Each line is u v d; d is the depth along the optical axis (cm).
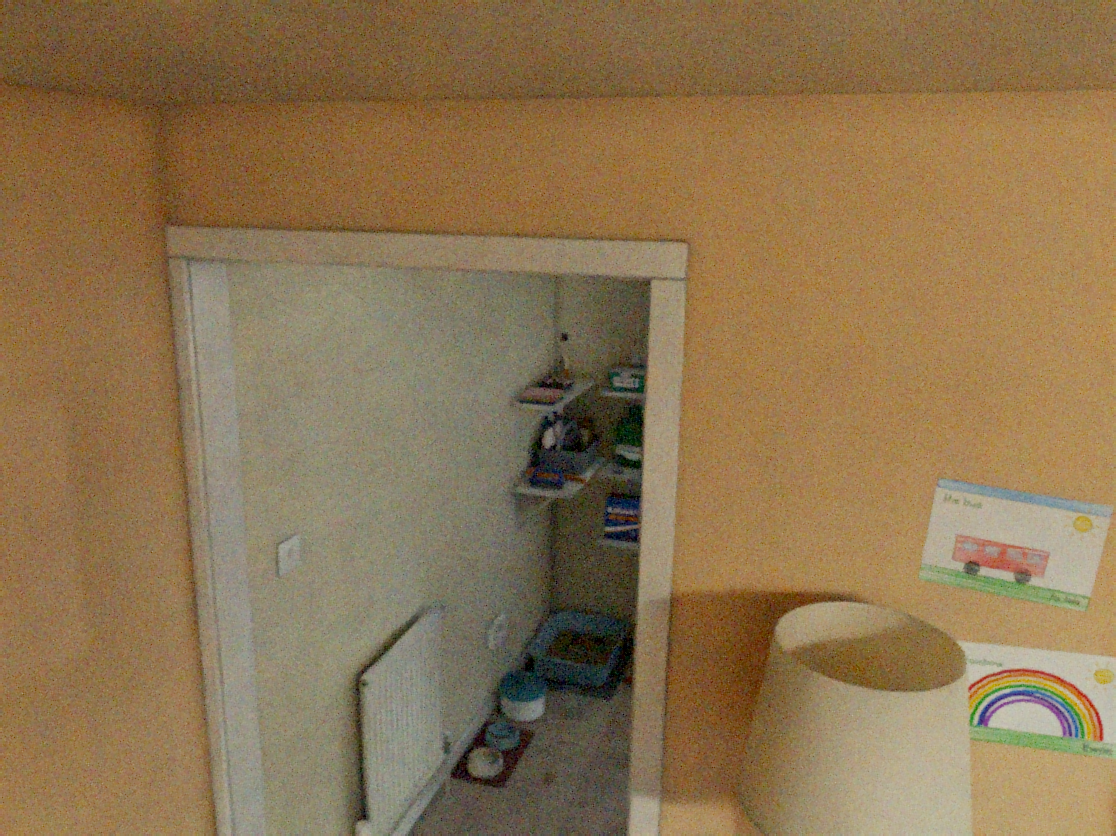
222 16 82.3
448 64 110.4
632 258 147.2
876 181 135.1
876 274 138.0
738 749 162.9
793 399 146.0
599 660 416.8
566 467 395.6
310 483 231.6
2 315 142.3
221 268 184.3
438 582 315.6
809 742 122.0
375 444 263.0
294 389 221.1
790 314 143.2
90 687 166.5
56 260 151.1
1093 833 146.8
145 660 179.7
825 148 136.2
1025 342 133.8
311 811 246.4
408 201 158.9
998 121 128.5
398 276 267.6
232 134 166.6
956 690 120.0
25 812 154.9
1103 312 129.8
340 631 253.0
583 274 150.7
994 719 147.5
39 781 157.2
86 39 96.5
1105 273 128.6
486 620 365.3
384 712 266.2
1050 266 130.5
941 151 131.6
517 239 152.5
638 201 146.6
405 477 283.7
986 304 134.2
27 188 144.6
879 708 117.3
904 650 141.1
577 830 308.7
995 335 134.8
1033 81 116.2
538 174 150.7
